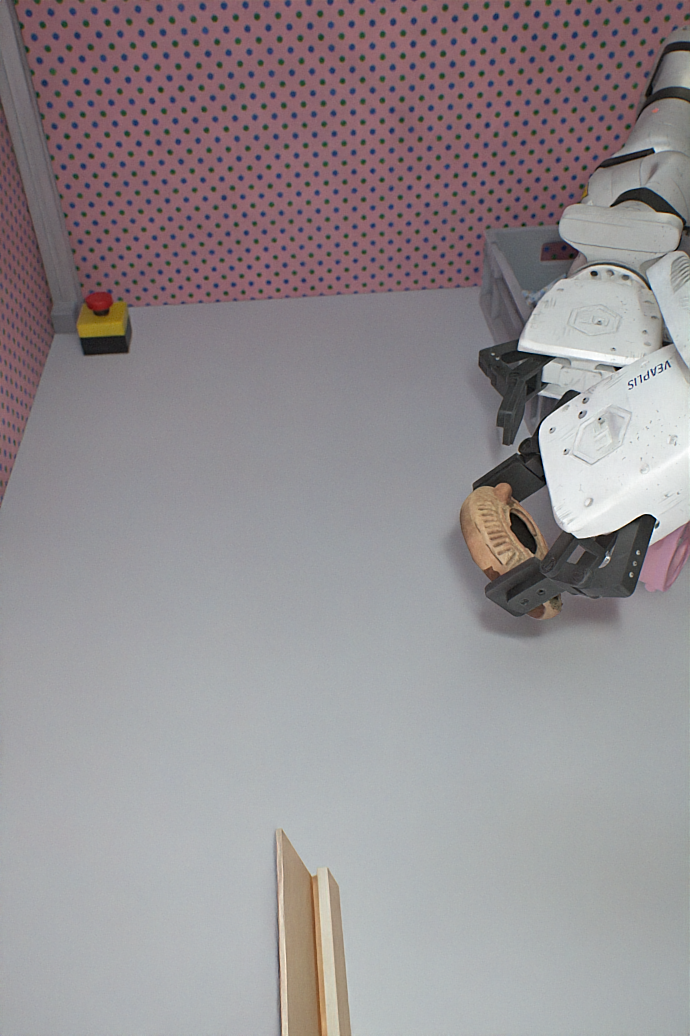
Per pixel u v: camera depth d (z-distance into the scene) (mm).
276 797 812
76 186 1391
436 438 1219
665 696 887
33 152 1317
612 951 705
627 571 486
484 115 1374
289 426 1249
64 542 1078
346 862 764
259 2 1255
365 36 1292
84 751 855
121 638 961
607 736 853
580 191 1461
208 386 1331
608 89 1366
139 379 1350
